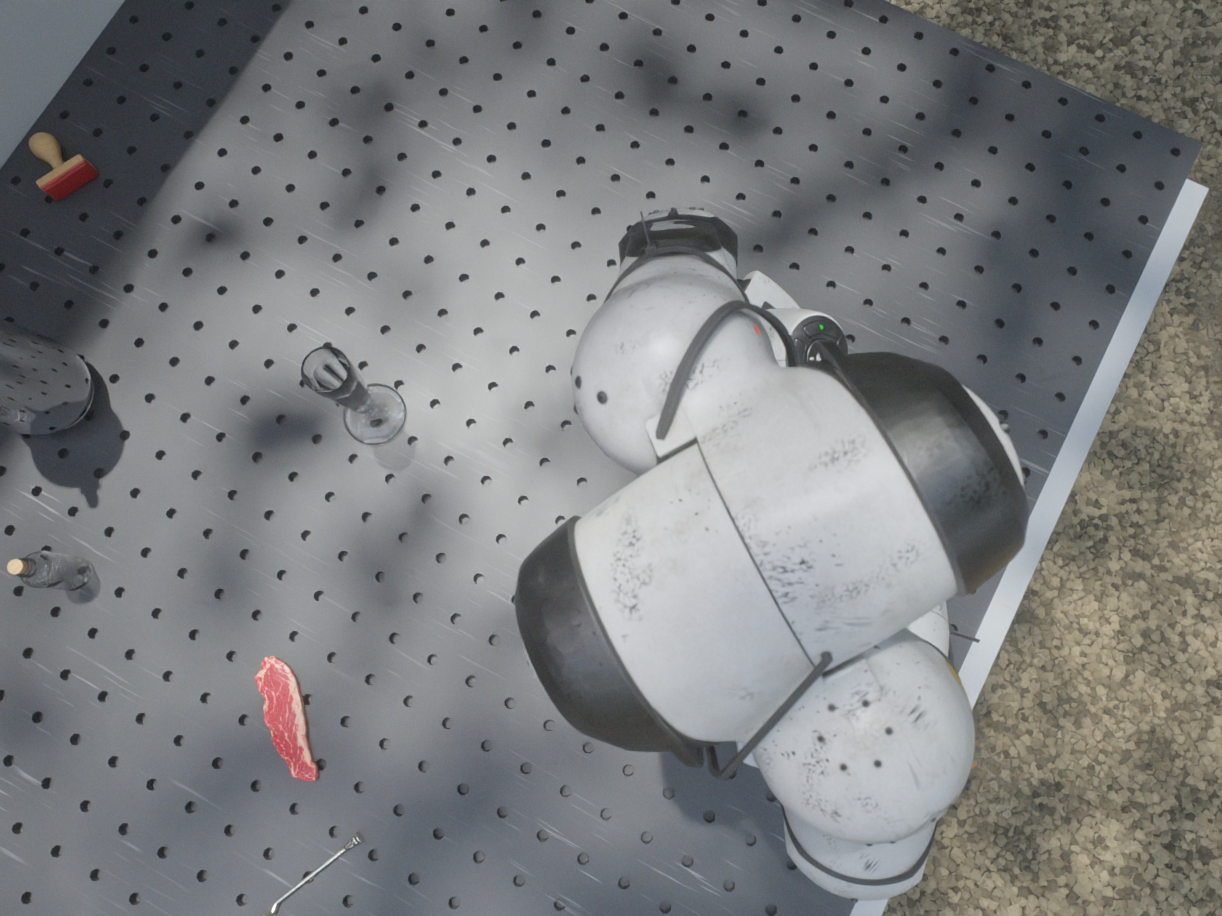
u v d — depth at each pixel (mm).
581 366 401
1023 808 1637
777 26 1130
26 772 954
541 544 375
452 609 987
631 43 1126
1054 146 1097
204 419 1030
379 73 1117
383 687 971
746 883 932
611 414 392
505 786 951
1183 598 1710
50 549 1013
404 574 995
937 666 384
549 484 1015
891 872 576
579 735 961
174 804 948
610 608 335
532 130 1102
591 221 1078
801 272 1065
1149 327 1820
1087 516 1745
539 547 373
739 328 390
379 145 1098
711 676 334
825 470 322
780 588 320
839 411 336
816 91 1112
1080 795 1643
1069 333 1050
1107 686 1680
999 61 1120
